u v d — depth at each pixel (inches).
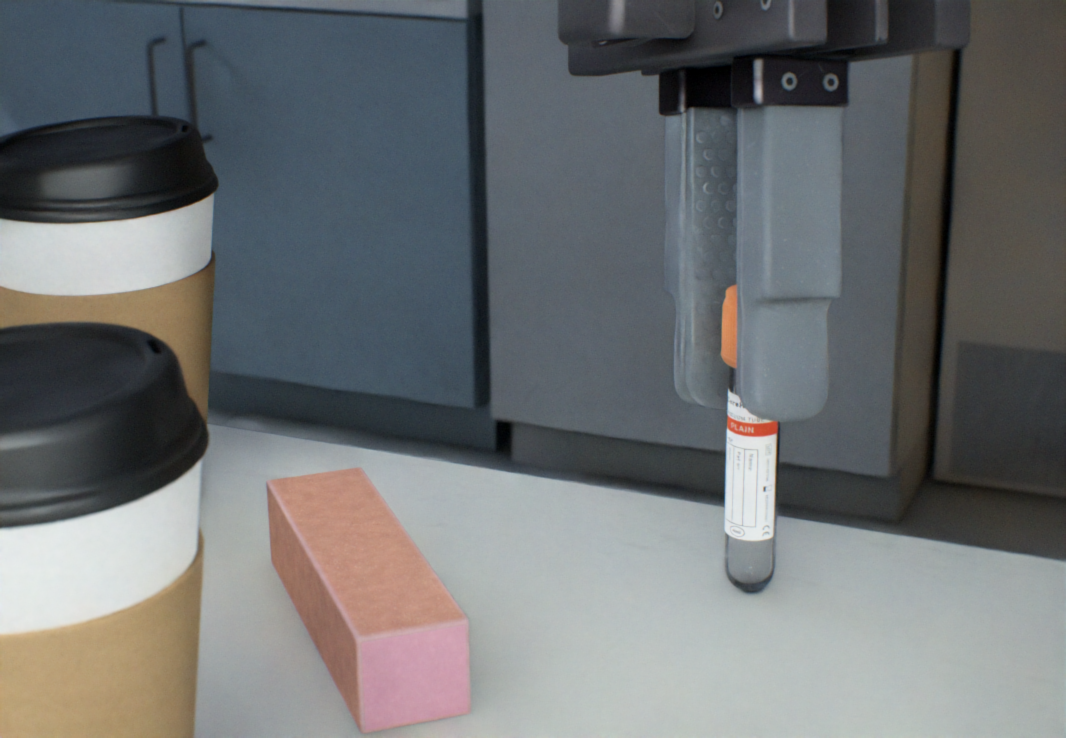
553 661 17.76
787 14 15.62
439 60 93.33
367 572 17.45
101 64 101.85
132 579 12.53
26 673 12.35
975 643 17.96
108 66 101.70
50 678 12.41
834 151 17.25
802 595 18.97
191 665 13.45
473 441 102.50
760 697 17.07
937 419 95.69
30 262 19.11
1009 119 89.55
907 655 17.76
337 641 17.02
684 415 92.85
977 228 91.78
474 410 101.85
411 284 98.05
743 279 17.39
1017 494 95.62
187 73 99.74
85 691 12.56
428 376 99.39
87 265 19.05
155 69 100.50
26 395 12.75
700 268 18.39
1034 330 92.29
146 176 19.04
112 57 101.41
